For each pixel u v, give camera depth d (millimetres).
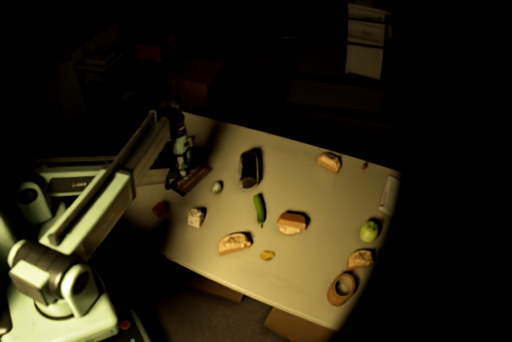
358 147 1648
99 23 3355
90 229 736
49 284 655
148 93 3370
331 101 2143
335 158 992
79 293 664
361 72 2122
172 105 1042
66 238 731
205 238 1107
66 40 2983
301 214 957
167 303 1590
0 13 3659
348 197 867
